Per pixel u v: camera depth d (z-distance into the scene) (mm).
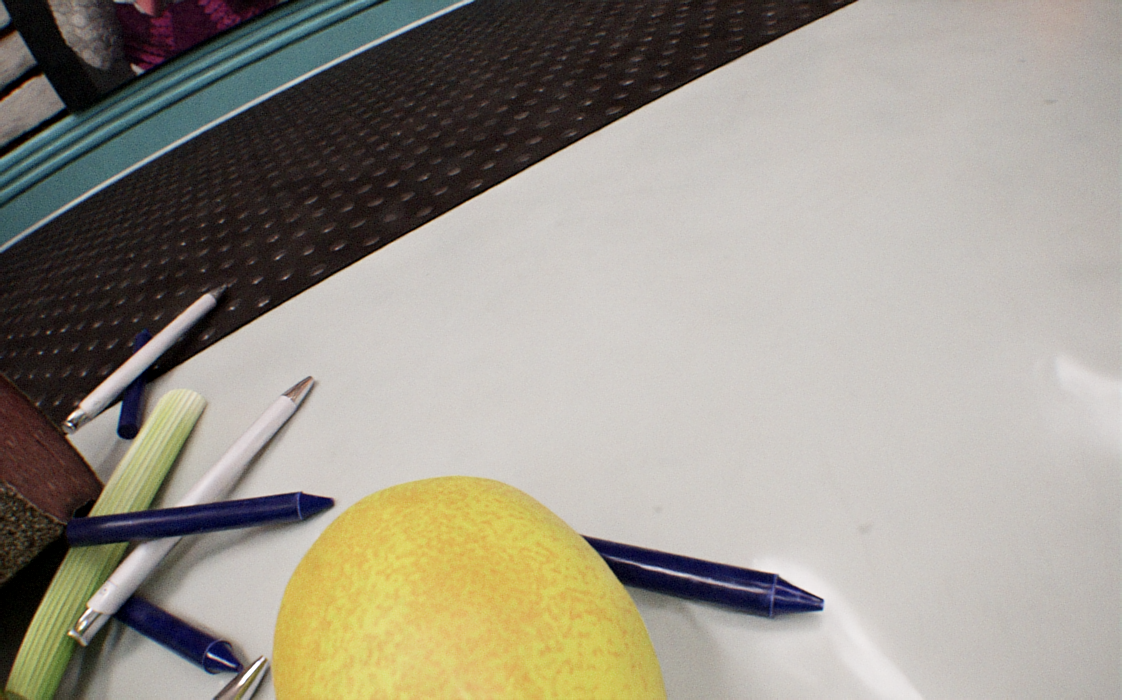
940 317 201
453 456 222
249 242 451
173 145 912
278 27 912
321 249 397
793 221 267
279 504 213
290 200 496
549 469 204
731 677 140
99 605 190
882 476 166
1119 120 252
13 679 162
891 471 166
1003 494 150
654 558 157
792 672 136
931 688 124
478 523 114
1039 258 206
